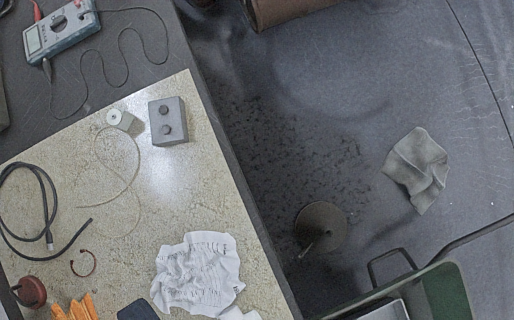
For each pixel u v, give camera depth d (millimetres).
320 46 1549
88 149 722
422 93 1530
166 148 720
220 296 684
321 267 1487
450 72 1535
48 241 697
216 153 718
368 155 1515
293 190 1510
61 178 719
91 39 741
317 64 1544
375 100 1530
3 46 746
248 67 1547
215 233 701
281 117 1531
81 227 693
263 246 707
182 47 736
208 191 714
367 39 1549
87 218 713
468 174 1503
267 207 1507
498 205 1491
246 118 1532
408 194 1502
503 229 1483
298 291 1482
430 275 1144
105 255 707
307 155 1519
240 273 702
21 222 714
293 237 1497
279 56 1548
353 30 1553
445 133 1517
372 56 1544
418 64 1539
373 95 1532
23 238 705
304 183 1511
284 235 1498
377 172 1510
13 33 748
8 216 715
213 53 1553
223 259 699
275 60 1547
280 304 697
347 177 1511
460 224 1489
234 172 717
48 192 718
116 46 739
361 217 1499
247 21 1561
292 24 1558
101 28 743
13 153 727
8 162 724
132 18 743
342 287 1480
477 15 1554
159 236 709
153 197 714
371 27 1553
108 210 713
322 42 1550
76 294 702
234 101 1538
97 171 719
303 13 1373
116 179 717
